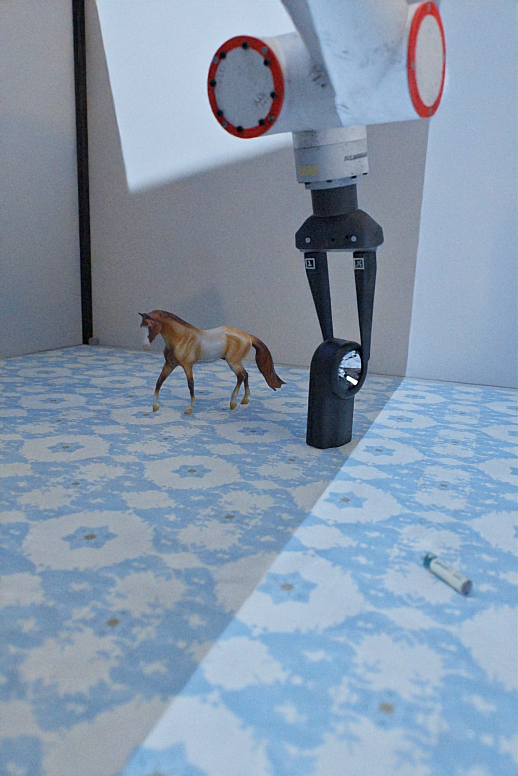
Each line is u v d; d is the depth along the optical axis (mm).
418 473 640
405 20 412
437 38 449
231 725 282
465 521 522
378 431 798
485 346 1141
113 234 1415
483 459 696
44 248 1327
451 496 578
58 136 1328
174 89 1286
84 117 1376
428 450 723
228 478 604
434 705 300
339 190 616
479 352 1147
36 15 1229
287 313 1283
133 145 1350
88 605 375
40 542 454
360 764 263
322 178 600
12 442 692
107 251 1431
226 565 431
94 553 441
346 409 718
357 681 315
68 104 1346
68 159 1366
